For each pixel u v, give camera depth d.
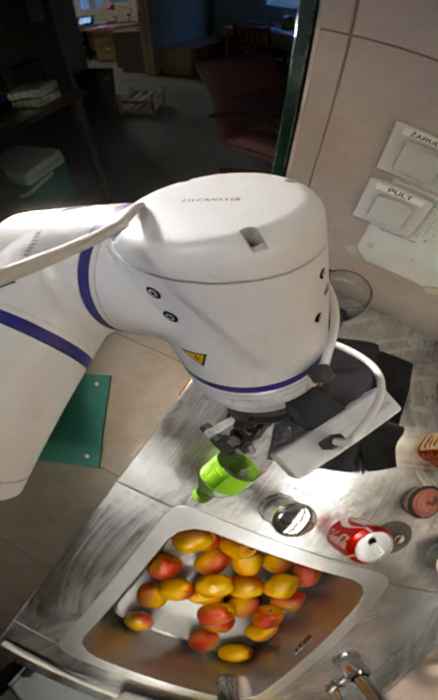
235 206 0.146
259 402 0.240
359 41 0.175
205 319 0.165
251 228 0.132
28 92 0.914
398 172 0.318
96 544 0.475
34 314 0.189
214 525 0.486
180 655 0.480
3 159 1.361
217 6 2.110
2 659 0.945
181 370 1.514
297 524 0.379
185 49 2.317
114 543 0.476
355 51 0.190
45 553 1.219
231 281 0.141
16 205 1.110
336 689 0.299
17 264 0.086
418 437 0.530
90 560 0.464
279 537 0.479
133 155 2.072
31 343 0.187
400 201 0.359
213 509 0.498
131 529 0.486
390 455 0.517
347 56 0.201
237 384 0.219
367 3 0.120
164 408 1.456
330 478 0.512
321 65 0.225
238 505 0.500
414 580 0.434
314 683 0.352
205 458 0.527
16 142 2.260
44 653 0.379
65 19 1.334
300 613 0.534
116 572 0.457
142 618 0.530
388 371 0.570
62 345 0.201
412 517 0.480
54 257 0.097
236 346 0.181
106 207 0.197
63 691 0.438
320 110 0.289
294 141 0.353
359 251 0.497
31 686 0.468
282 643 0.475
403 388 0.558
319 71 0.235
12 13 1.062
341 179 0.382
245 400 0.238
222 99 1.236
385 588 0.431
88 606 0.430
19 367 0.183
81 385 1.479
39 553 1.218
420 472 0.508
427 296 0.511
